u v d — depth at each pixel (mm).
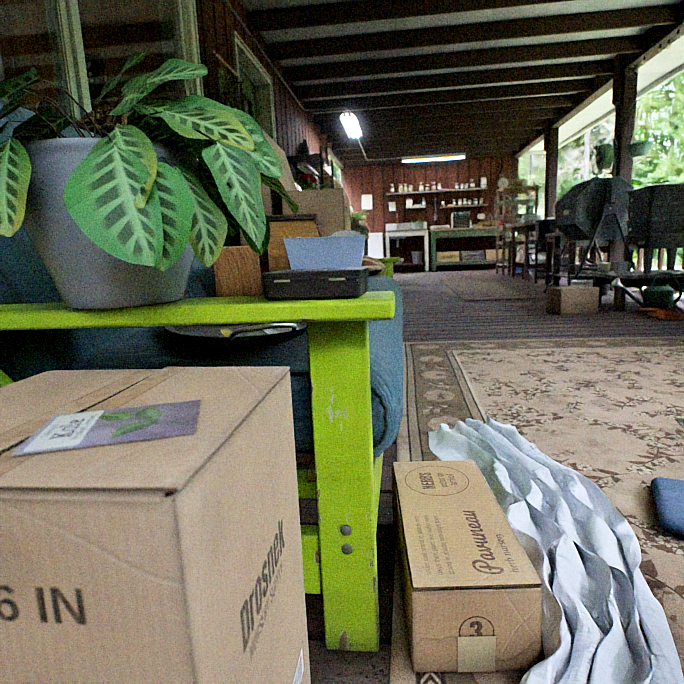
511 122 7694
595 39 4696
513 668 635
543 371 2080
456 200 10363
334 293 542
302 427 676
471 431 1332
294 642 528
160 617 279
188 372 521
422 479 902
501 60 4819
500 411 1616
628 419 1496
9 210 451
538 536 906
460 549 692
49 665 295
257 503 407
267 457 441
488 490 852
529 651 630
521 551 680
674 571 813
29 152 490
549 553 826
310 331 607
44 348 712
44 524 276
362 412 619
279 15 3842
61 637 290
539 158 25932
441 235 9948
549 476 1092
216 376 502
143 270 541
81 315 565
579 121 7999
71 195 416
